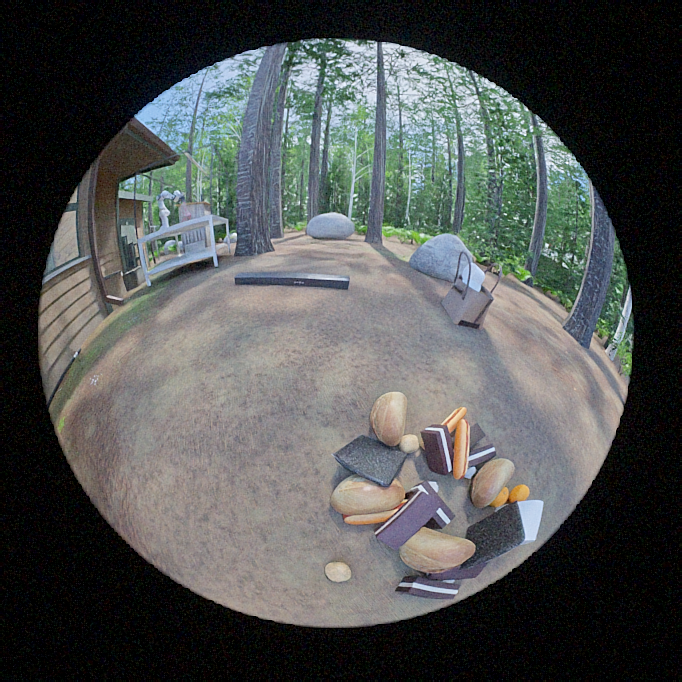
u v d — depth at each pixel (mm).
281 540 171
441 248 1611
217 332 745
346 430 415
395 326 846
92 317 623
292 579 89
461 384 533
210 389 478
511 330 894
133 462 181
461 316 861
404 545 136
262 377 548
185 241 4965
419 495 202
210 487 235
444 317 964
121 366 450
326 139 7894
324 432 408
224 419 401
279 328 793
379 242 4624
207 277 1590
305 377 563
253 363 598
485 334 827
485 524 119
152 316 871
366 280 1440
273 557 132
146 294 1281
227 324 807
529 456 236
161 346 619
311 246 3278
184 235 4809
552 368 539
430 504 182
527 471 199
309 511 238
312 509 243
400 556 124
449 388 522
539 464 192
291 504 248
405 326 851
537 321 1120
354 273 1606
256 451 344
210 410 415
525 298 1895
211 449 319
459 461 253
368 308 995
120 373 416
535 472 180
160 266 1592
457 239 1676
